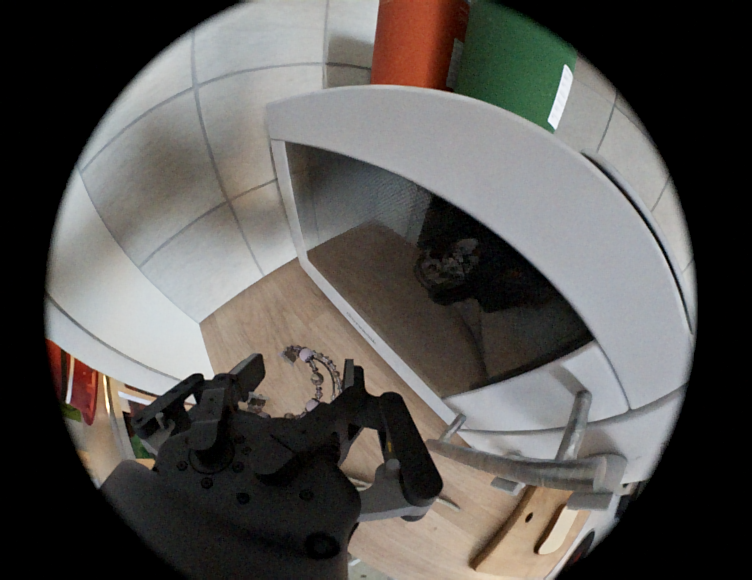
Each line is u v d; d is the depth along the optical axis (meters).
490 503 0.137
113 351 0.101
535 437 0.078
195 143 0.092
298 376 0.225
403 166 0.064
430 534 0.120
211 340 0.233
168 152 0.073
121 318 0.111
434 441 0.137
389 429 0.066
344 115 0.063
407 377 0.203
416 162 0.059
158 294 0.159
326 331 0.261
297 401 0.209
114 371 0.100
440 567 0.080
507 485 0.089
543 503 0.103
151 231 0.109
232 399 0.087
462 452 0.090
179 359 0.244
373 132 0.061
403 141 0.056
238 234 0.214
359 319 0.215
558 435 0.060
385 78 0.071
